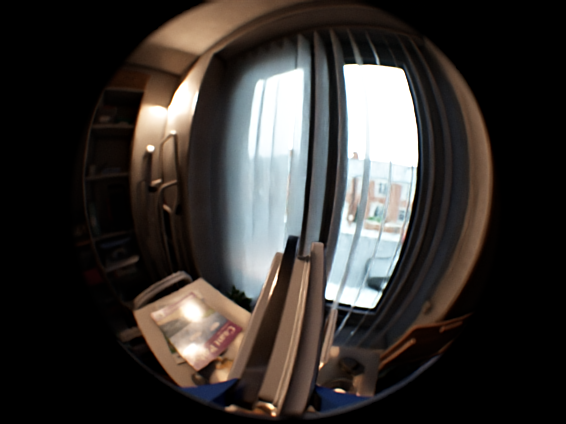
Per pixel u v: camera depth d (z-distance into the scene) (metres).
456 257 0.181
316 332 0.058
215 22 0.241
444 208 0.251
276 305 0.068
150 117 0.635
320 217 0.492
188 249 0.742
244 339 0.064
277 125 0.457
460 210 0.218
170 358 0.109
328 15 0.184
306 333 0.057
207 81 0.509
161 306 0.273
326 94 0.401
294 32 0.334
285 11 0.217
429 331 0.147
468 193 0.176
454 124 0.191
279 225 0.557
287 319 0.082
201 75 0.513
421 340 0.155
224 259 0.703
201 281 0.483
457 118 0.149
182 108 0.626
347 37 0.307
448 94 0.150
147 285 0.664
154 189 0.550
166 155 0.788
